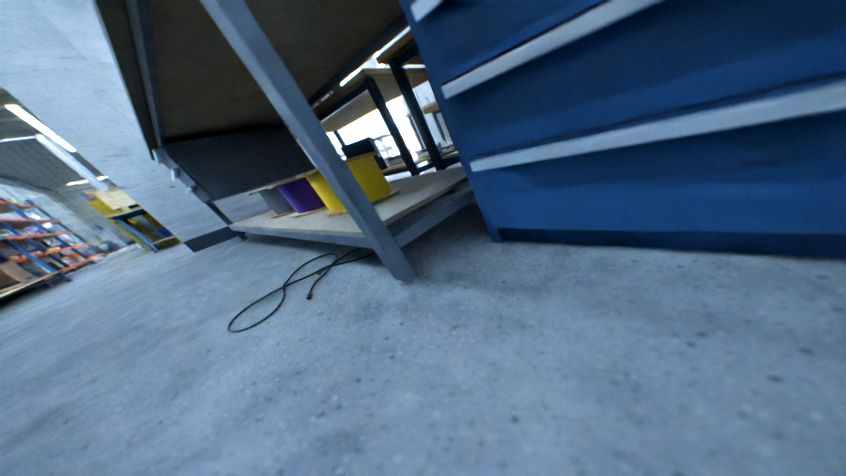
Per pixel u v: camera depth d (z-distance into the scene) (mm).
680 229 379
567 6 297
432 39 407
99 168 1809
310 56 902
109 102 1831
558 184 443
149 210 1990
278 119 1578
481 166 474
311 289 709
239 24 338
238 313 701
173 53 658
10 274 2584
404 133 10080
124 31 539
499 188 520
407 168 1520
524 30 334
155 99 796
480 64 392
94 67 1779
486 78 370
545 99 371
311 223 829
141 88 772
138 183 1944
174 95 877
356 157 740
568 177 425
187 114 1071
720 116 264
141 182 1955
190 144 1316
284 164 1638
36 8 1611
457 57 403
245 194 2436
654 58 284
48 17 1642
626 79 308
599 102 337
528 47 318
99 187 3359
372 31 863
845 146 250
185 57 689
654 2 241
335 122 2076
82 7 1734
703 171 322
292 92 388
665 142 325
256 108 1259
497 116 427
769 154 281
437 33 397
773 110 242
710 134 297
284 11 631
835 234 303
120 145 1875
